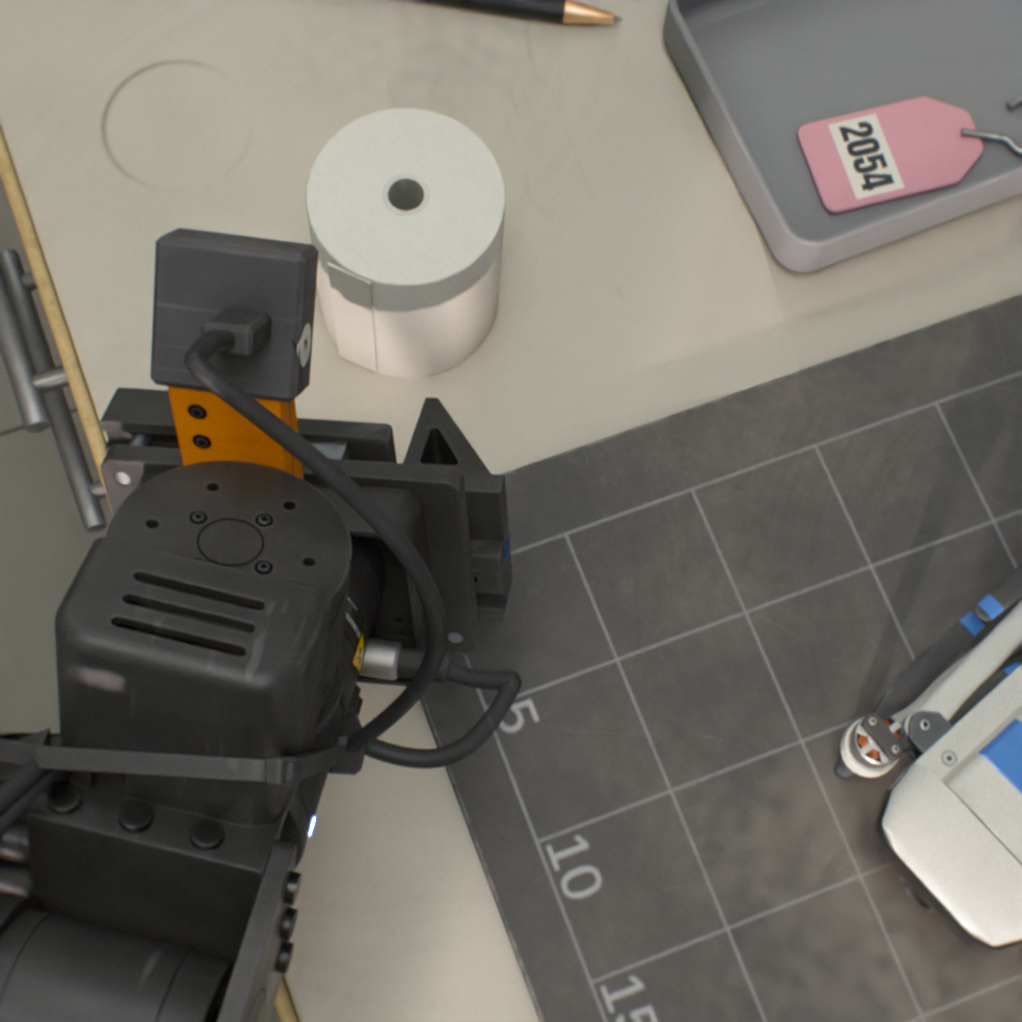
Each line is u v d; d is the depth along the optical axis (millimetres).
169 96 710
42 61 713
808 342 688
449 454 557
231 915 423
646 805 624
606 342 684
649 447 667
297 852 463
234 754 400
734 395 675
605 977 604
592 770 627
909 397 678
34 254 686
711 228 702
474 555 544
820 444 670
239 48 719
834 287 696
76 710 400
